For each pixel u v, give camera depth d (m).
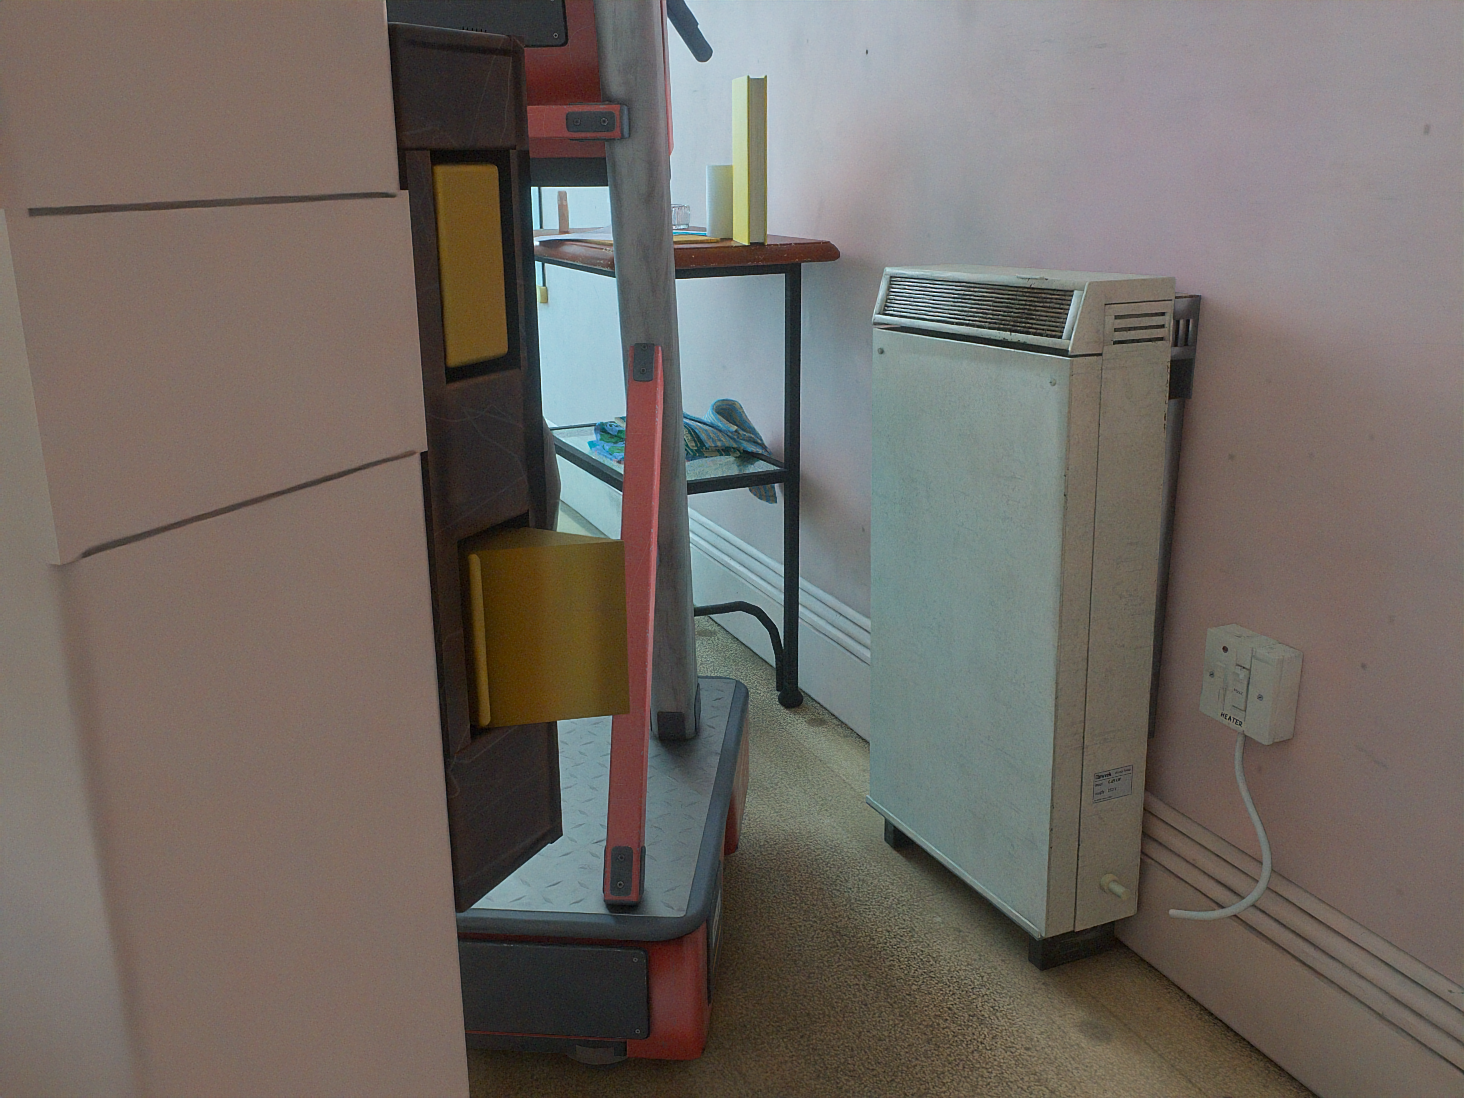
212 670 0.094
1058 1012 1.360
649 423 1.272
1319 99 1.118
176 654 0.091
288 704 0.101
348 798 0.108
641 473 1.265
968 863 1.490
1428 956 1.123
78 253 0.080
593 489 3.101
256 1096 0.103
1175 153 1.279
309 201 0.097
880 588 1.601
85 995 0.093
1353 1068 1.185
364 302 0.103
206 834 0.095
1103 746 1.341
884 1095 1.243
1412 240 1.053
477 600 0.120
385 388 0.106
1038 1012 1.360
